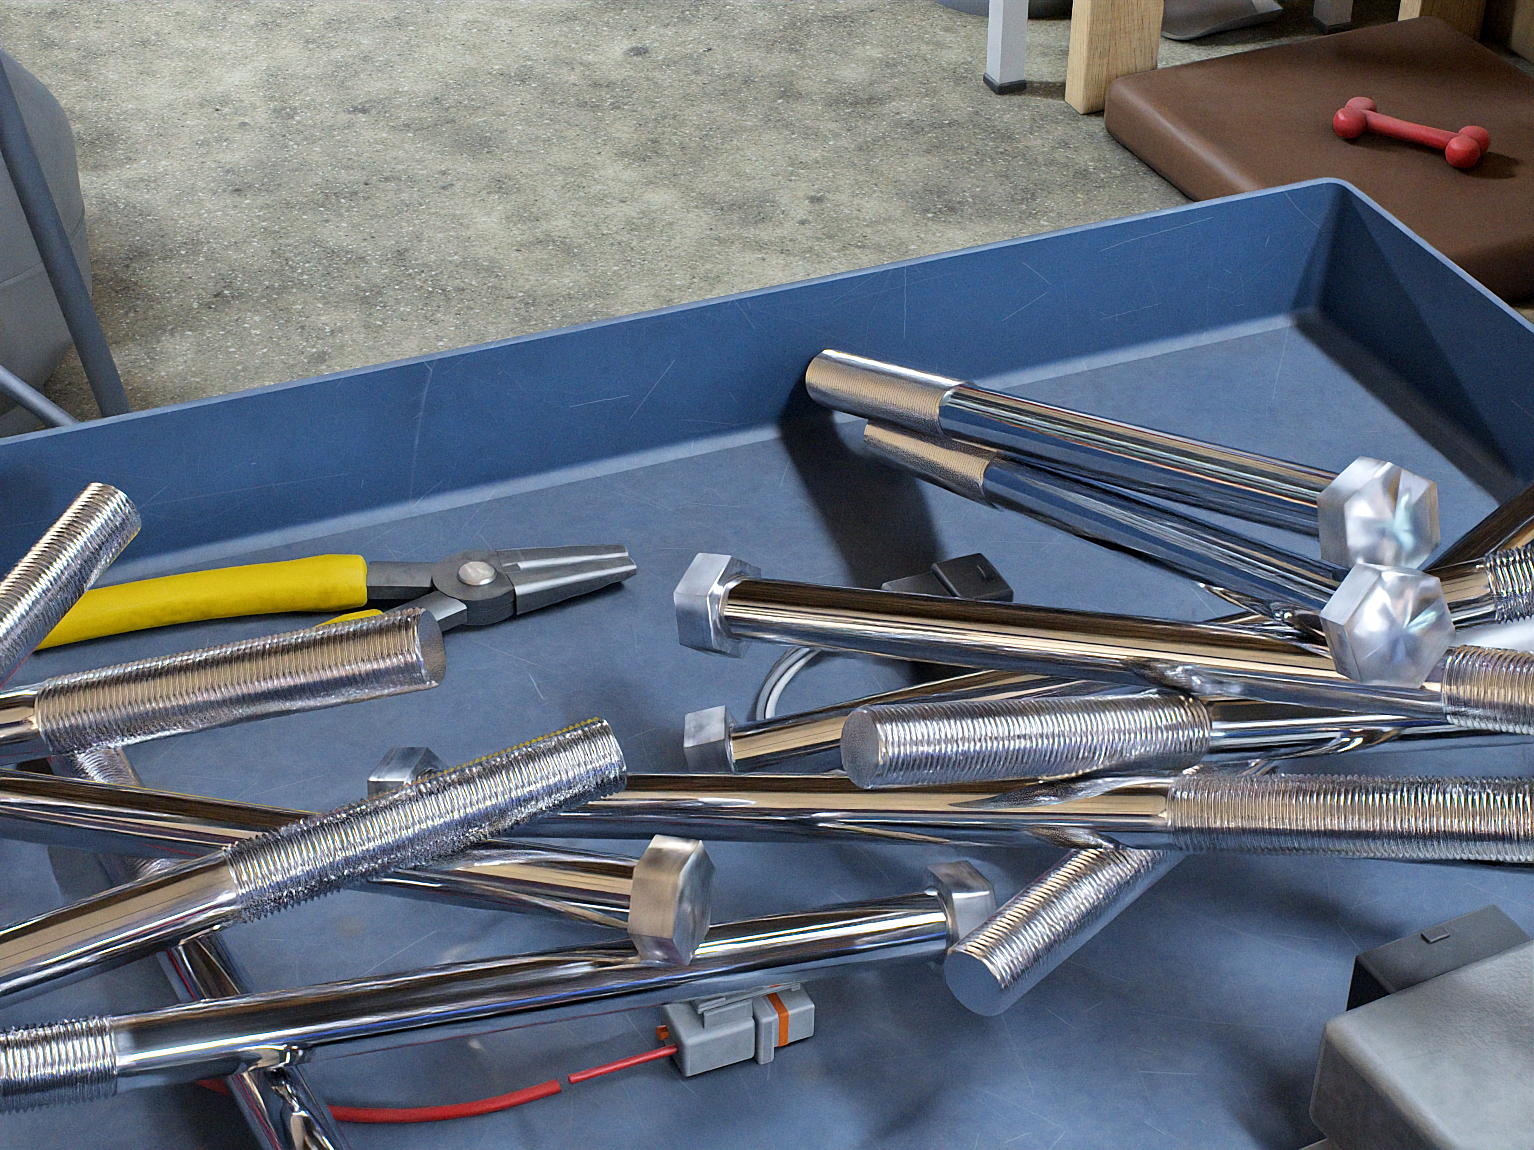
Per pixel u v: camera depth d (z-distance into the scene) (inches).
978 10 126.51
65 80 119.48
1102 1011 26.64
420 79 120.21
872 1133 25.31
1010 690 27.92
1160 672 25.74
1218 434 35.00
